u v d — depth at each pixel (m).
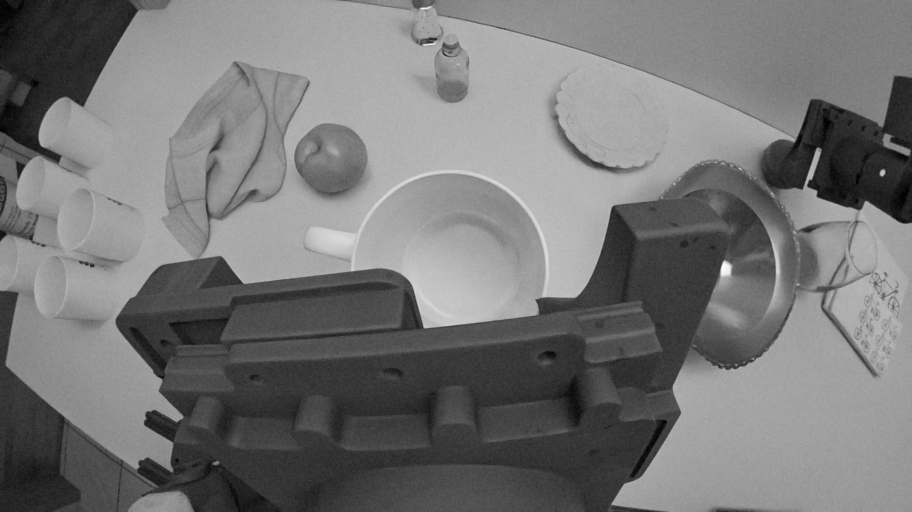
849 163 0.273
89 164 0.455
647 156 0.444
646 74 0.489
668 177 0.462
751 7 0.316
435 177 0.162
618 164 0.440
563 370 0.052
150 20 0.519
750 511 0.367
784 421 0.407
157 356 0.069
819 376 0.416
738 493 0.392
